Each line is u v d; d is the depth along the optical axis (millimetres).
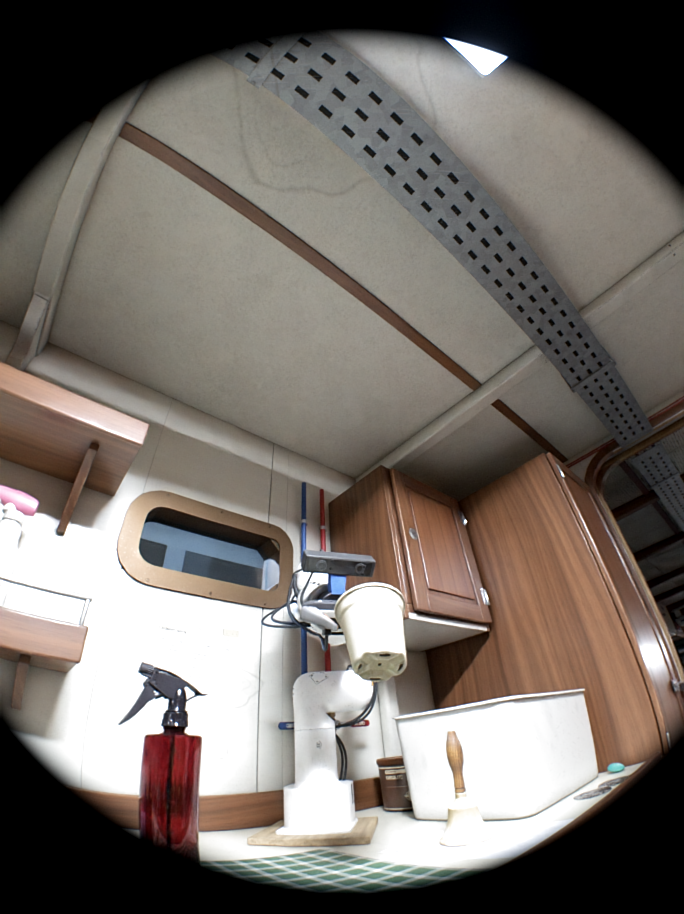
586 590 944
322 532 1192
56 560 699
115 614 724
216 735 720
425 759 674
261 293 893
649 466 1477
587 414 1318
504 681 1015
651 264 844
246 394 1136
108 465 760
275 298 906
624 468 1599
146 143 614
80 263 782
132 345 968
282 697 860
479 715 630
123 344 962
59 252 703
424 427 1306
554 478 1133
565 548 1030
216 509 1014
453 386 1173
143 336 951
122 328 925
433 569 1040
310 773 620
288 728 762
